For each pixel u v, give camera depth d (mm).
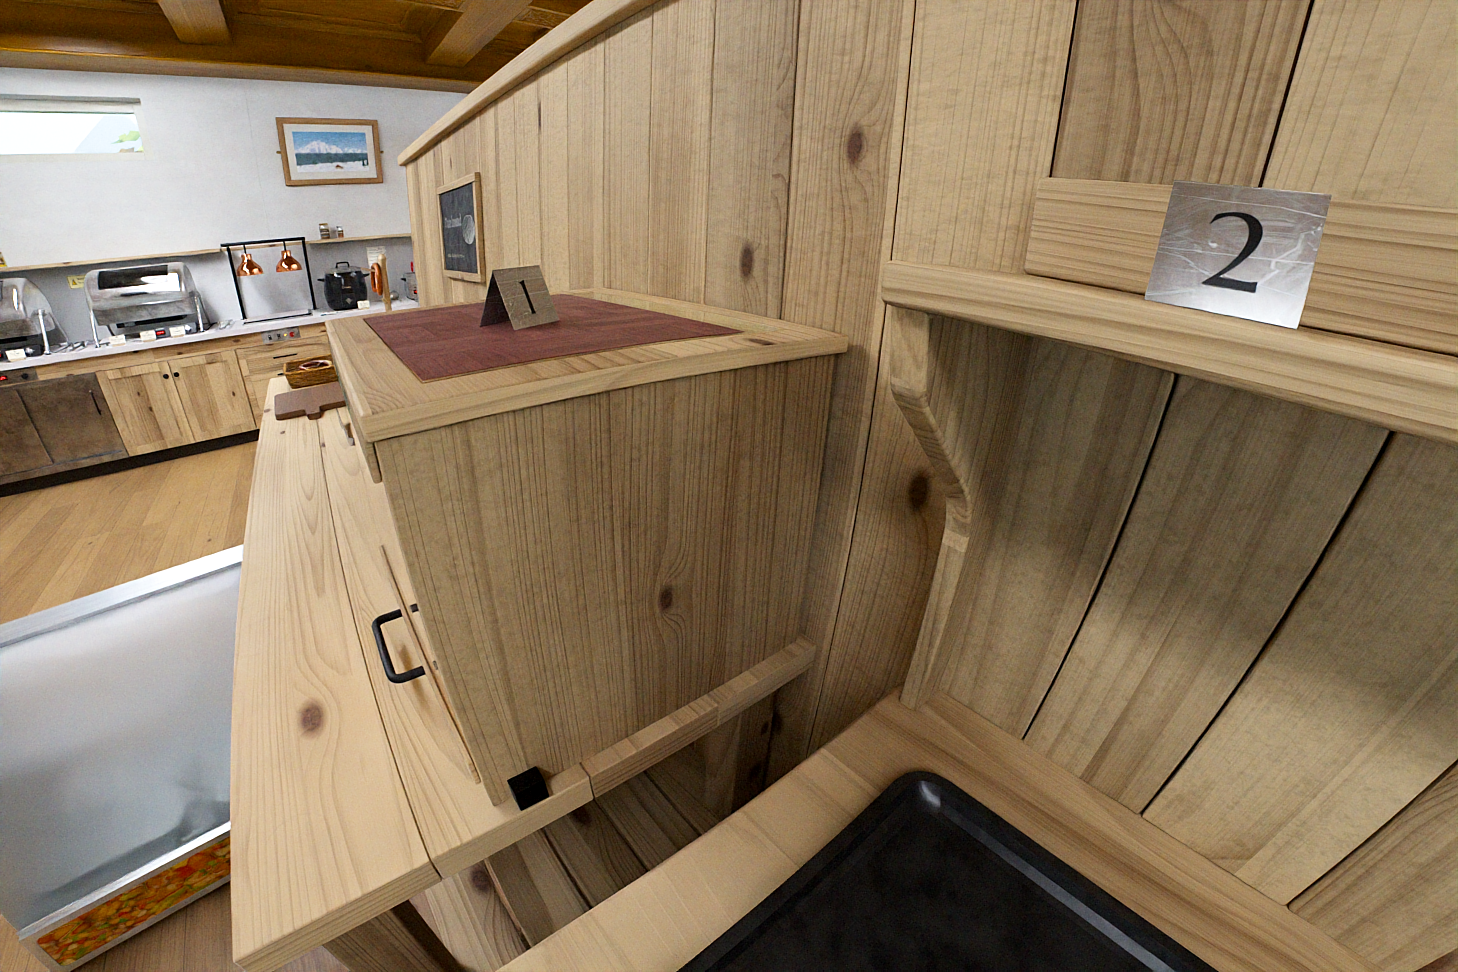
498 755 418
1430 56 173
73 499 2430
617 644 465
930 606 440
